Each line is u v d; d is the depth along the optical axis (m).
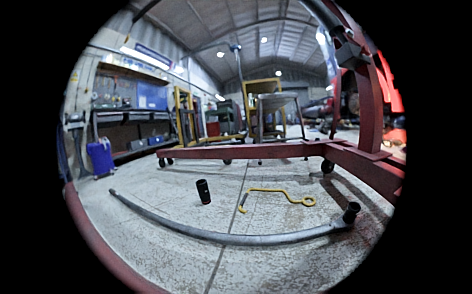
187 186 0.558
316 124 4.353
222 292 0.078
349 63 0.137
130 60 1.353
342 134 1.364
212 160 1.024
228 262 0.156
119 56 1.026
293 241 0.162
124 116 1.275
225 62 5.922
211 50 4.390
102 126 0.918
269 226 0.252
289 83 7.100
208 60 5.171
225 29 3.117
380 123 0.114
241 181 0.564
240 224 0.281
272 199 0.376
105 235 0.119
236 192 0.467
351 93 1.351
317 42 3.172
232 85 8.665
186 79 3.836
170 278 0.093
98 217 0.173
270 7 1.907
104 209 0.241
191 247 0.198
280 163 0.721
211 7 1.748
